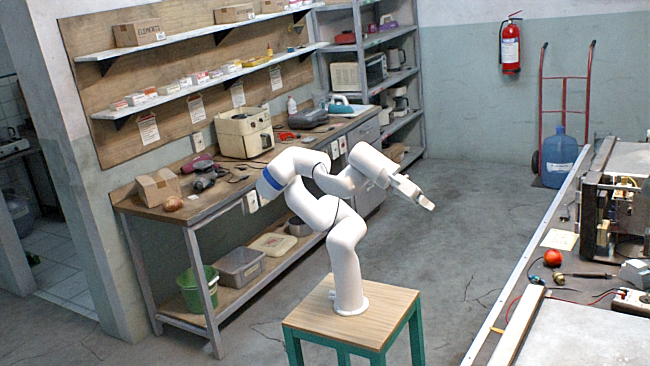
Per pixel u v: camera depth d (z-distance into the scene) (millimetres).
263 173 1690
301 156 1660
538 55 4557
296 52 3955
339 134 3760
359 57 4280
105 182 2996
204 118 3528
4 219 3861
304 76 4379
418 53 5115
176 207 2811
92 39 2834
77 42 2767
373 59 4531
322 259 3894
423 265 3619
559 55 4465
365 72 4332
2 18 2739
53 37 2681
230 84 3606
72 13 2750
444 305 3177
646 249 1730
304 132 3824
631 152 1913
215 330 2953
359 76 4426
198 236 3609
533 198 4305
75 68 2772
